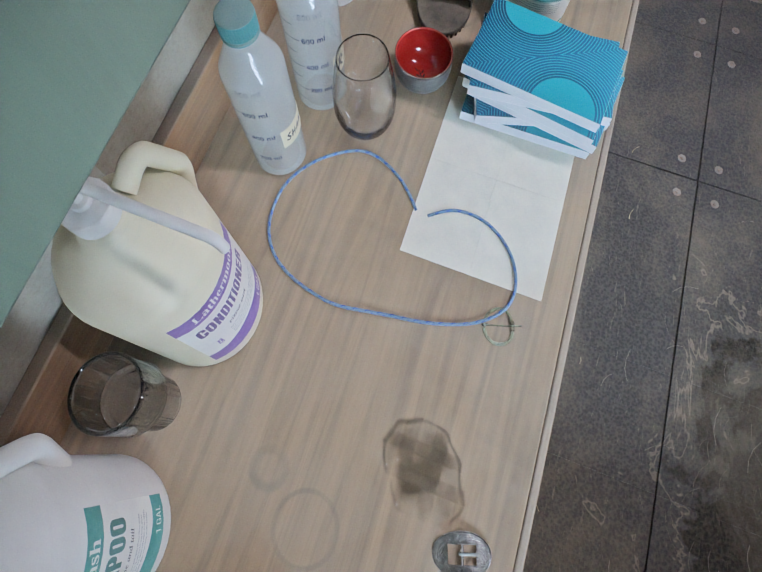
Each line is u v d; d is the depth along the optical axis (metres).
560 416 1.444
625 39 0.762
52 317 0.522
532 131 0.687
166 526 0.524
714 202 1.670
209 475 0.557
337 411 0.580
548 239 0.652
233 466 0.560
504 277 0.635
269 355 0.601
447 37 0.754
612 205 1.664
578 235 0.655
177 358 0.534
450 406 0.583
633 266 1.595
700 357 1.503
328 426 0.575
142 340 0.445
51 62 0.091
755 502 1.375
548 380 0.594
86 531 0.387
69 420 0.568
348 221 0.659
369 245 0.648
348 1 0.770
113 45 0.104
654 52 1.871
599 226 1.639
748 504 1.373
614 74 0.625
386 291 0.628
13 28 0.082
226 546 0.534
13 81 0.085
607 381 1.478
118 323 0.404
